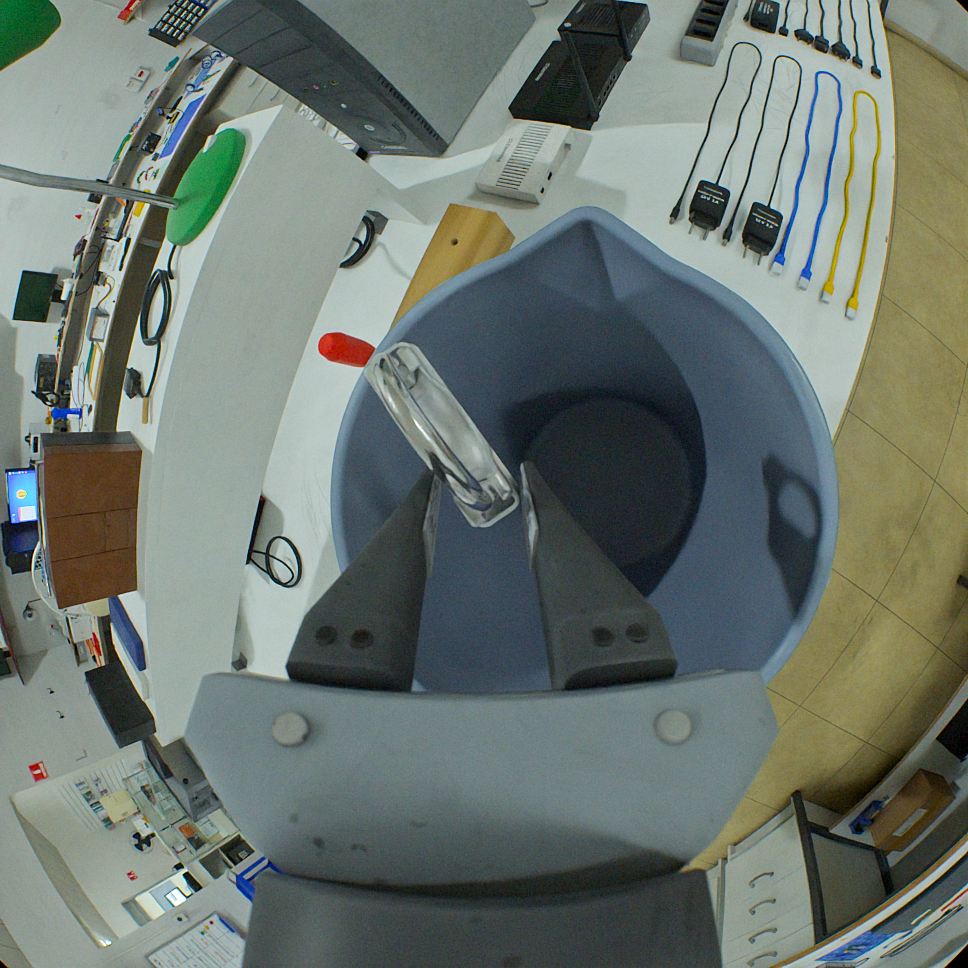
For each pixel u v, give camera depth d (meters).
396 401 0.096
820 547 0.149
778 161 0.314
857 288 0.295
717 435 0.303
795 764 0.936
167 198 0.275
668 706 0.051
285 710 0.051
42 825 1.684
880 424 0.821
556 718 0.051
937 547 0.719
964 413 0.638
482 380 0.335
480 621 0.332
